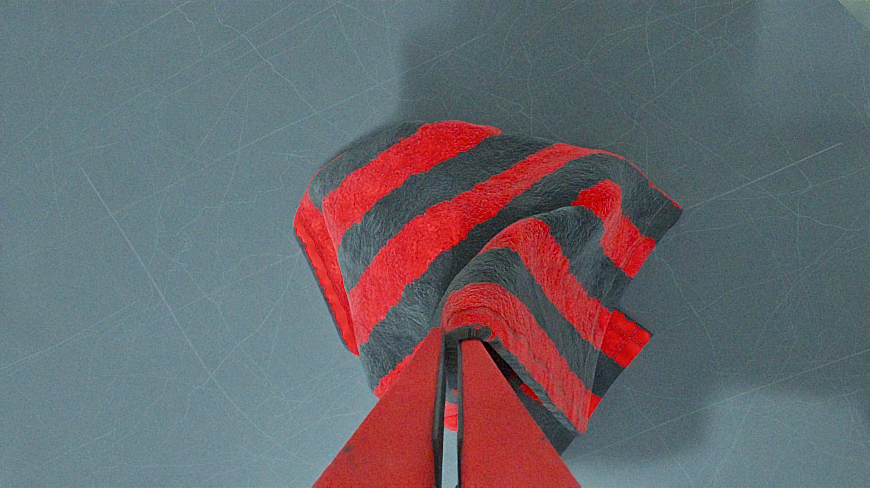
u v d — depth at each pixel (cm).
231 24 31.5
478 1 29.6
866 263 28.4
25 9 33.0
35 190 34.1
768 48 28.0
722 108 28.6
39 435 35.7
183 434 34.3
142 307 33.9
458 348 16.6
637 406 30.6
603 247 27.8
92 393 34.9
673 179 29.2
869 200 28.1
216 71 31.9
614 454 31.0
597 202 23.5
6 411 35.8
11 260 34.7
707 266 29.4
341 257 28.4
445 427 32.1
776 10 27.8
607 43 29.0
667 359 30.1
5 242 34.7
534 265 22.6
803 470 29.8
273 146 31.8
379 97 30.8
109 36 32.5
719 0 28.1
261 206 32.3
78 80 33.0
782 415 29.6
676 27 28.5
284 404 33.3
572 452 31.3
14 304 35.0
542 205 24.8
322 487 9.8
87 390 34.9
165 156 32.8
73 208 33.8
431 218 25.7
